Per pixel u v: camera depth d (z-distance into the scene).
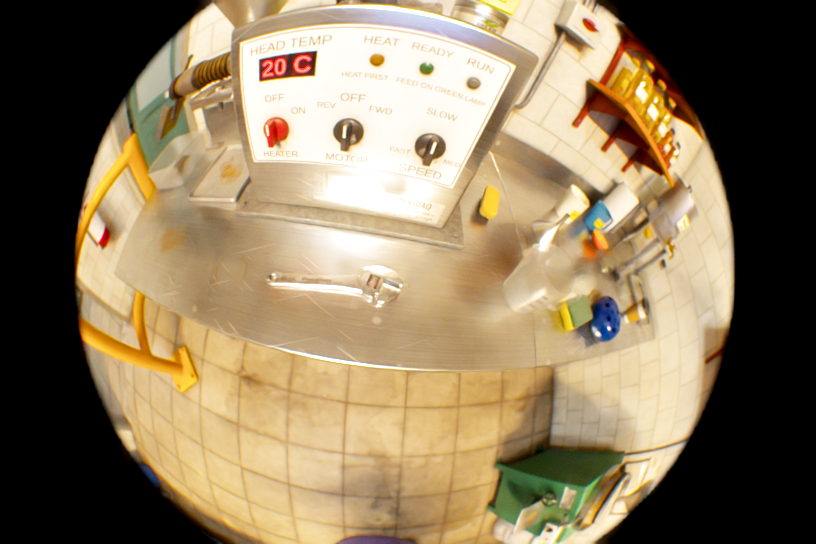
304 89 0.168
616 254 0.618
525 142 0.562
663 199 0.353
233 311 0.265
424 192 0.321
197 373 0.766
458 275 0.379
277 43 0.103
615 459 0.336
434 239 0.386
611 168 0.528
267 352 0.976
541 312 0.388
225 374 0.839
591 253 0.541
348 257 0.349
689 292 0.312
